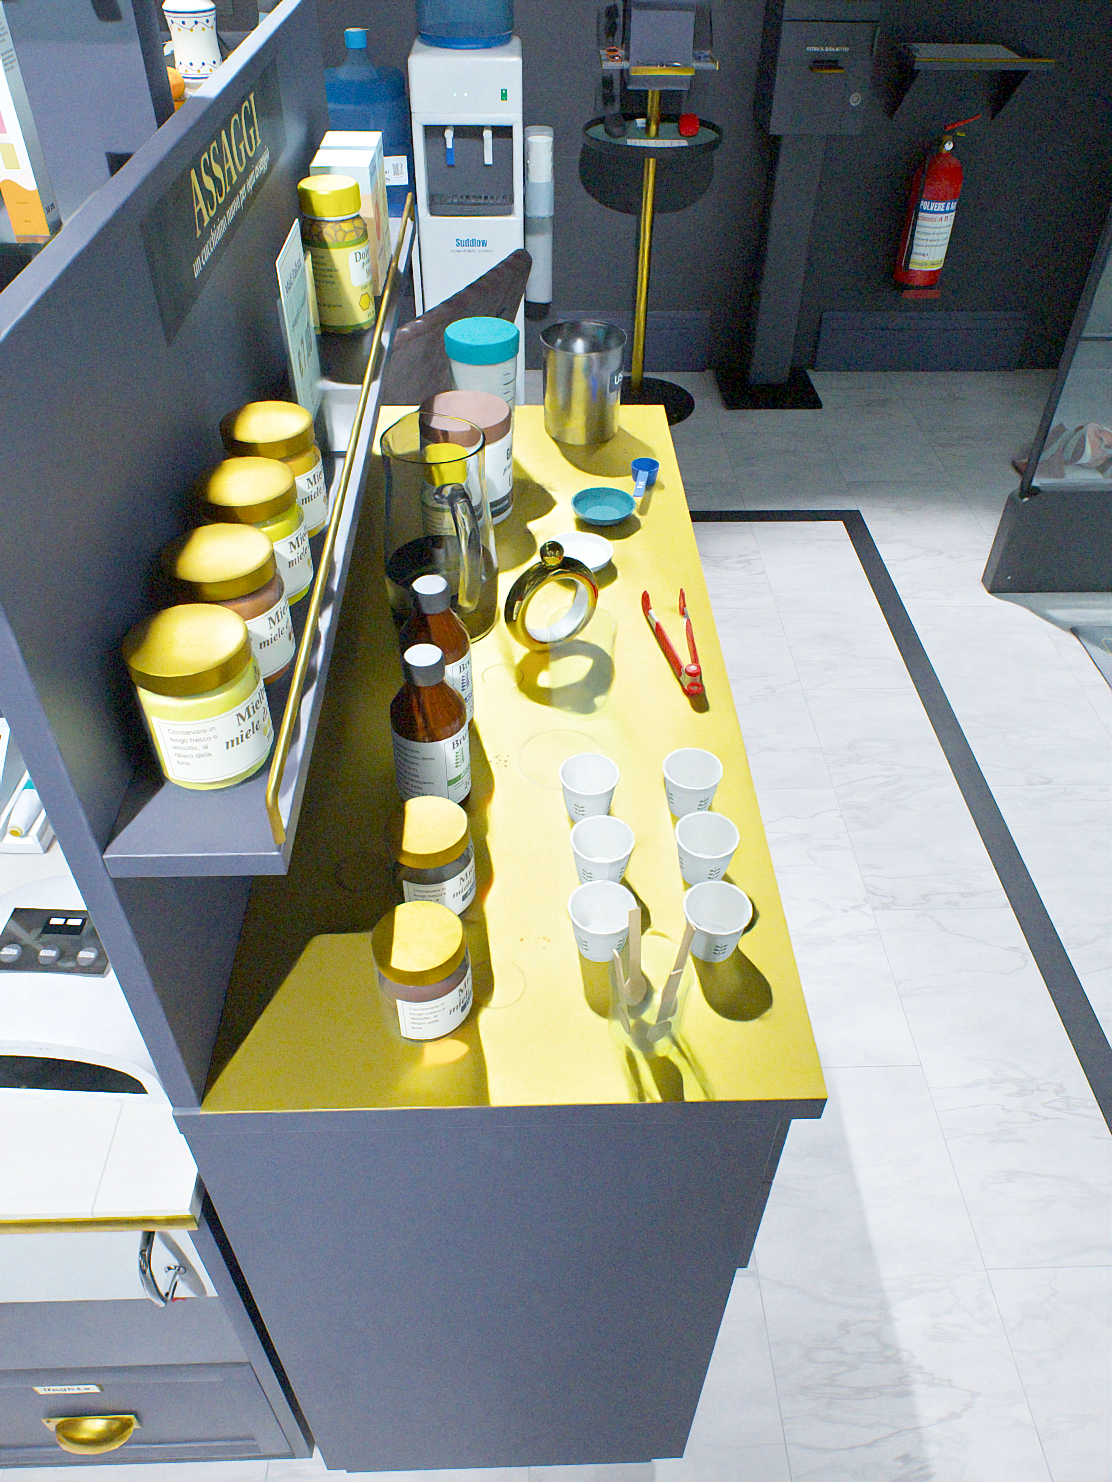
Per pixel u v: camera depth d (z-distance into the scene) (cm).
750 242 361.7
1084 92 335.5
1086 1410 143.6
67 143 81.1
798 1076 76.9
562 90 330.5
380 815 95.5
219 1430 125.3
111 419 59.8
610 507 134.8
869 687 256.2
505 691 108.4
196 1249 92.5
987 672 261.0
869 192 352.6
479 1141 78.9
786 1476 137.6
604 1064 77.4
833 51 299.9
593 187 348.9
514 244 326.3
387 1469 136.9
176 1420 122.5
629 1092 75.8
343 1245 89.5
